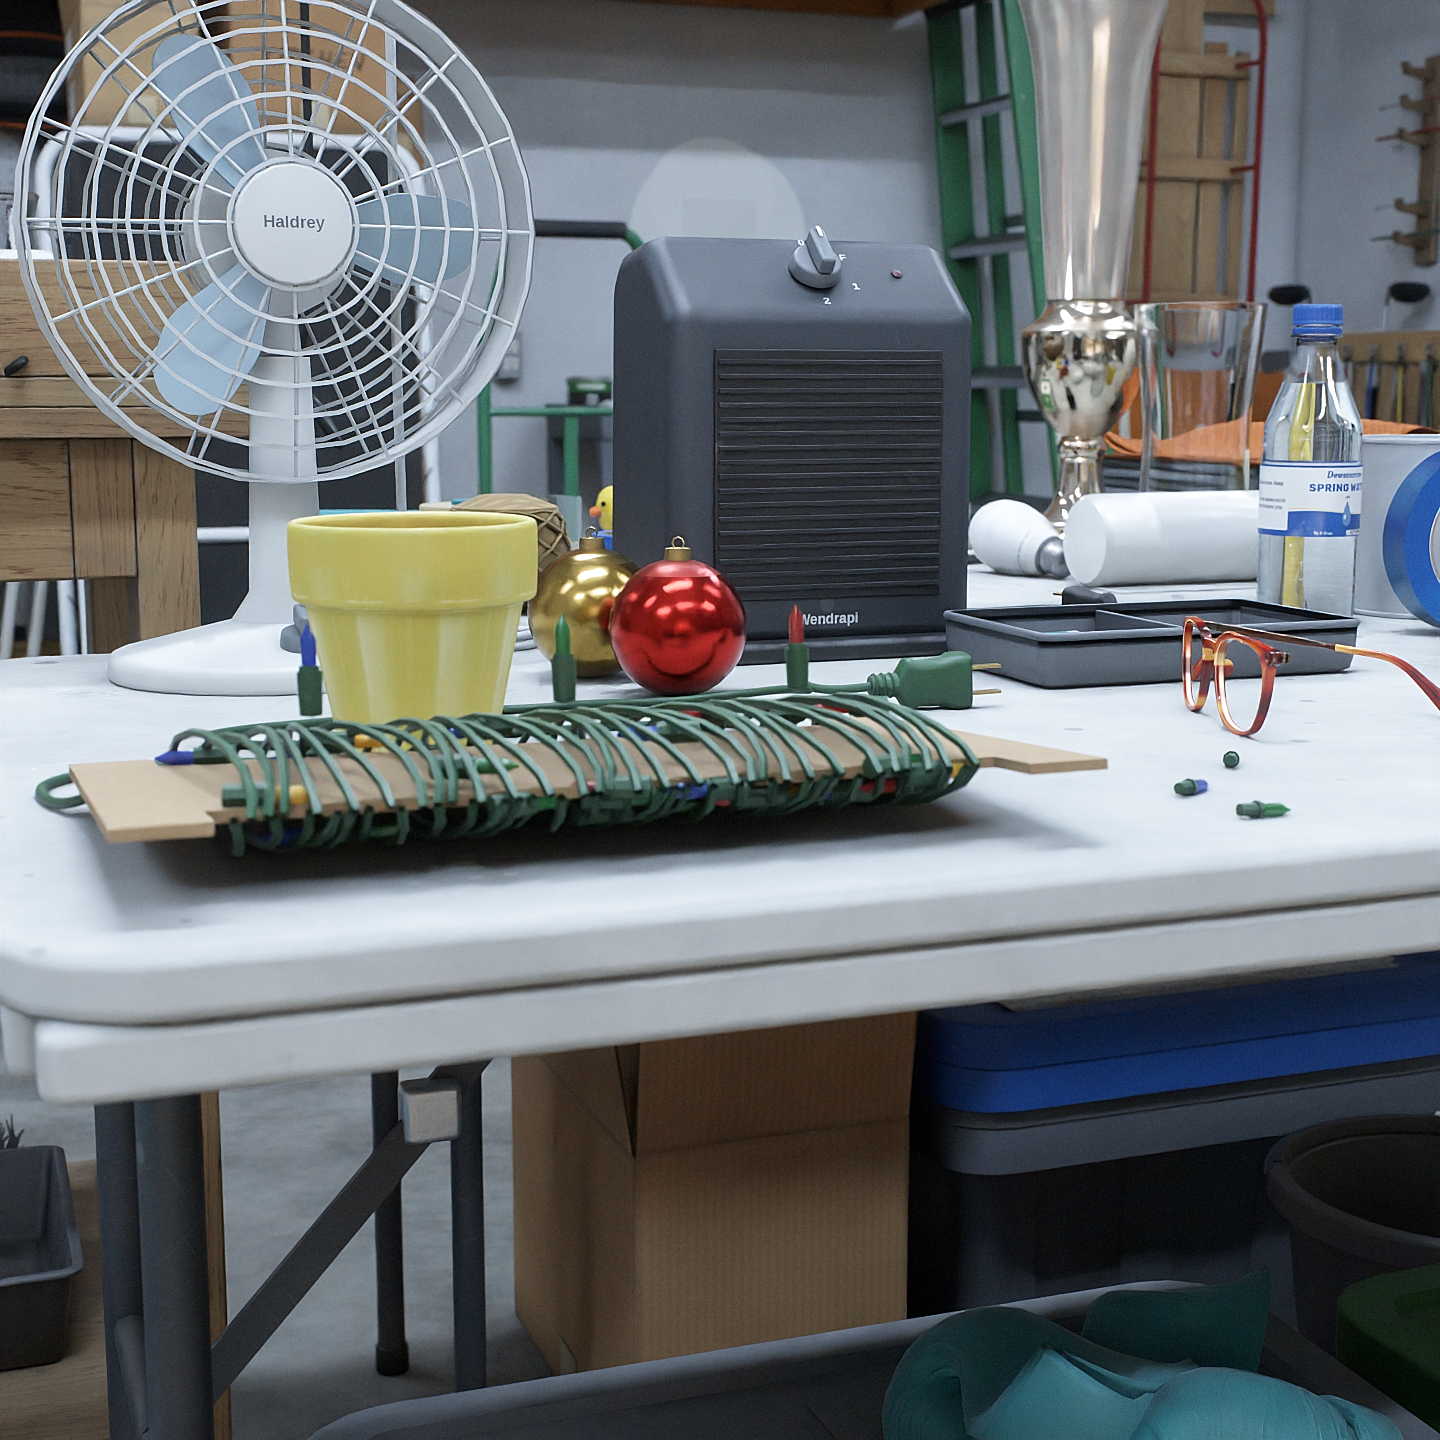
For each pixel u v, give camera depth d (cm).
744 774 69.9
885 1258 173.9
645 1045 162.3
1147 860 70.4
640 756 75.9
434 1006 62.3
